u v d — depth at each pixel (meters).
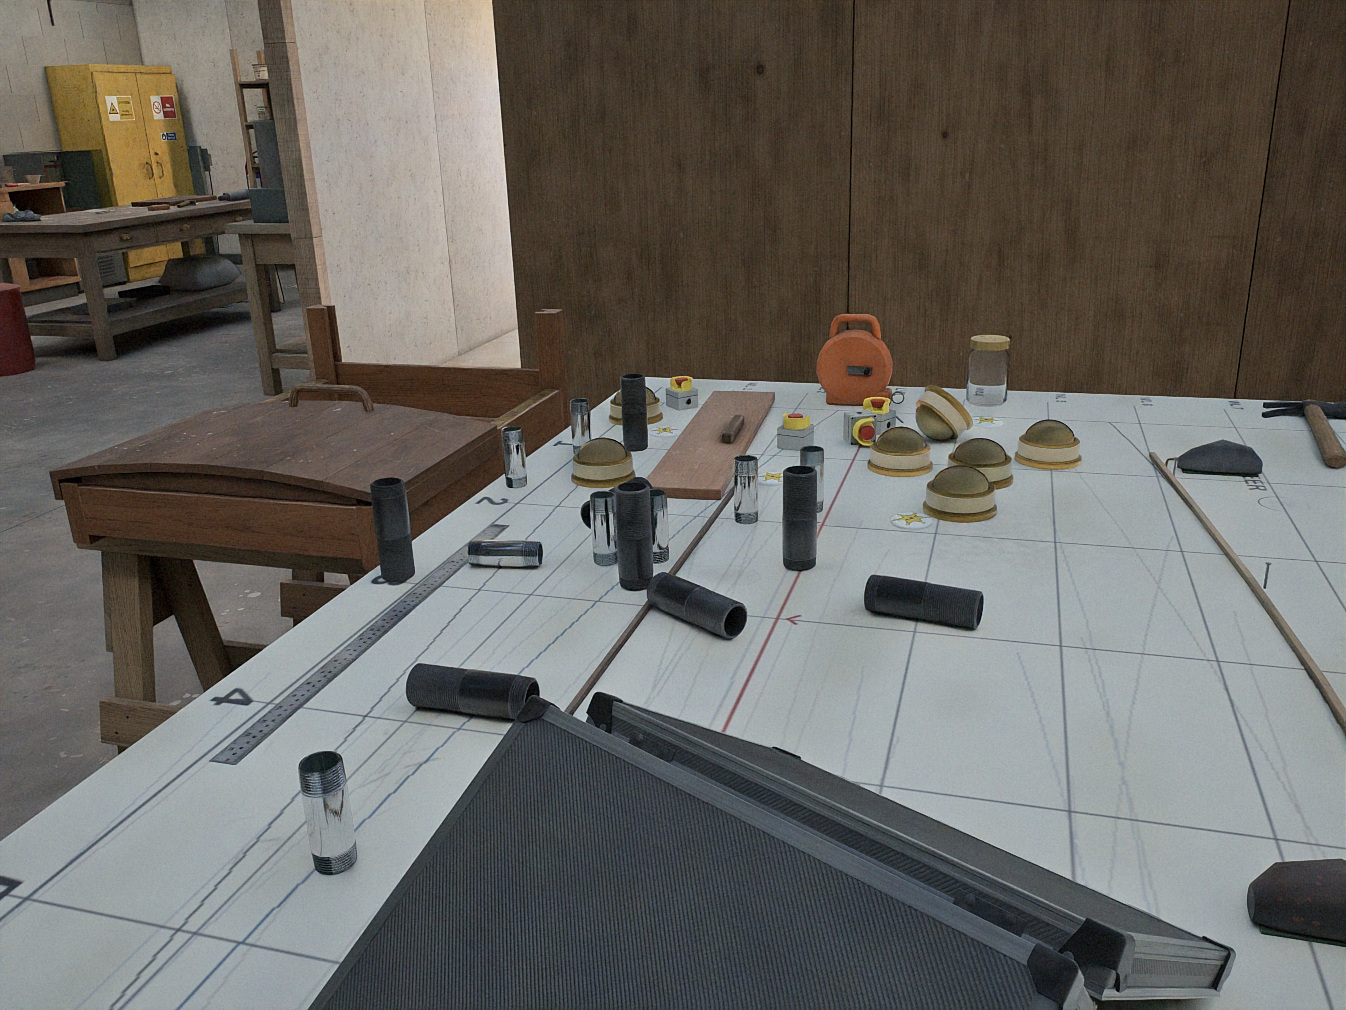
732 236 3.829
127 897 0.842
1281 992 0.718
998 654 1.162
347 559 2.040
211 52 10.287
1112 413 2.007
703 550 1.457
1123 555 1.397
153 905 0.833
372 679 1.154
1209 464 1.667
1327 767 0.952
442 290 6.295
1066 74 3.380
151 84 10.004
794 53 3.579
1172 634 1.192
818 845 0.567
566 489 1.706
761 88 3.643
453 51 6.232
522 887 0.629
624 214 3.911
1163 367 3.576
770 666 1.153
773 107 3.652
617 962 0.575
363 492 1.897
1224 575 1.330
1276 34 3.196
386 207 5.683
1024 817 0.900
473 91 6.487
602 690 1.117
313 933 0.799
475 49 6.476
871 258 3.722
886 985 0.511
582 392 4.182
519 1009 0.582
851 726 1.038
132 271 9.967
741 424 1.926
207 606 2.394
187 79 10.447
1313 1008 0.705
